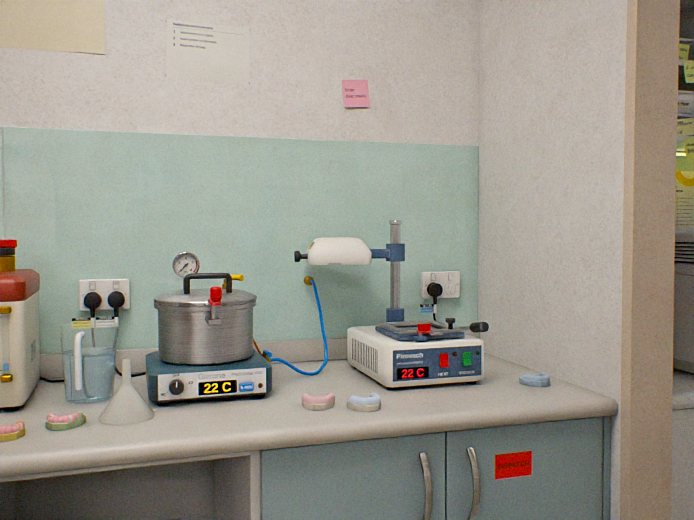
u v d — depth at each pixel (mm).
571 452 1462
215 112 1797
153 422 1300
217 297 1366
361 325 1935
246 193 1823
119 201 1726
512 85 1852
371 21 1919
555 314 1678
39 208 1671
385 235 1948
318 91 1879
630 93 1417
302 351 1869
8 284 1360
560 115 1650
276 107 1845
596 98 1524
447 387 1579
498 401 1453
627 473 1440
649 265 1431
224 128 1805
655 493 1456
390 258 1786
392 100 1946
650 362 1440
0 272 1476
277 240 1853
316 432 1266
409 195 1966
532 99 1762
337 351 1899
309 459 1285
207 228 1795
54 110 1679
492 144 1956
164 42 1752
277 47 1841
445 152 1996
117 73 1720
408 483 1348
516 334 1847
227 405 1422
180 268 1566
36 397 1495
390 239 1802
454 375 1580
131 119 1734
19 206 1657
